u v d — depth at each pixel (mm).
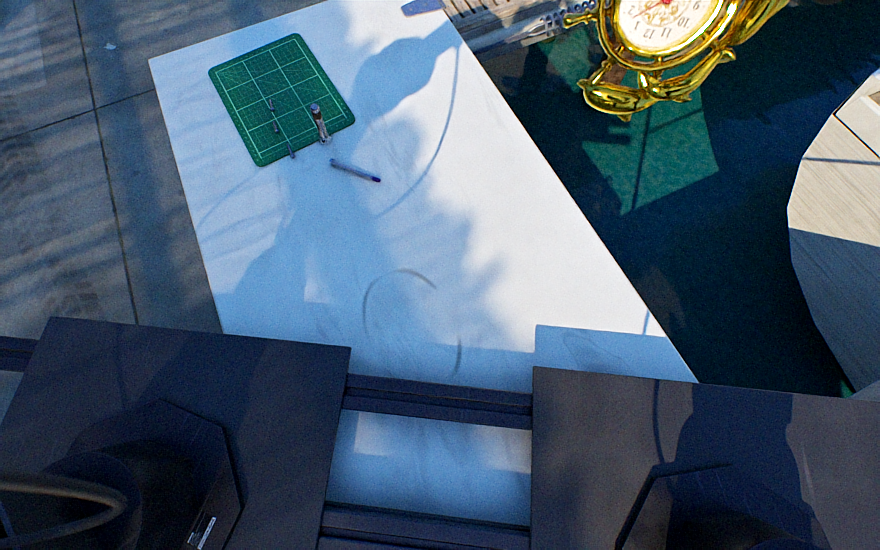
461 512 426
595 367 477
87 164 1282
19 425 423
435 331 497
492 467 441
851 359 1627
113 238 1184
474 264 528
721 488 380
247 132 610
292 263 534
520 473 438
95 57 1451
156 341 452
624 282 514
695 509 375
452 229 547
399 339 494
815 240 1567
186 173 589
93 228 1197
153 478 345
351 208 562
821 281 1610
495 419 421
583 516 382
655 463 397
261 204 568
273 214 561
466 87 637
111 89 1394
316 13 705
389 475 440
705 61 252
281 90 639
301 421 418
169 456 384
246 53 670
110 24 1511
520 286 515
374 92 637
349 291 518
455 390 432
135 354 448
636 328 493
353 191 572
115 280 1135
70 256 1166
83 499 324
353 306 511
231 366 440
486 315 503
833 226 1488
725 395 419
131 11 1534
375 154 594
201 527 378
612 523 380
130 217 1208
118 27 1504
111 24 1511
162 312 1098
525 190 566
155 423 412
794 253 1666
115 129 1330
